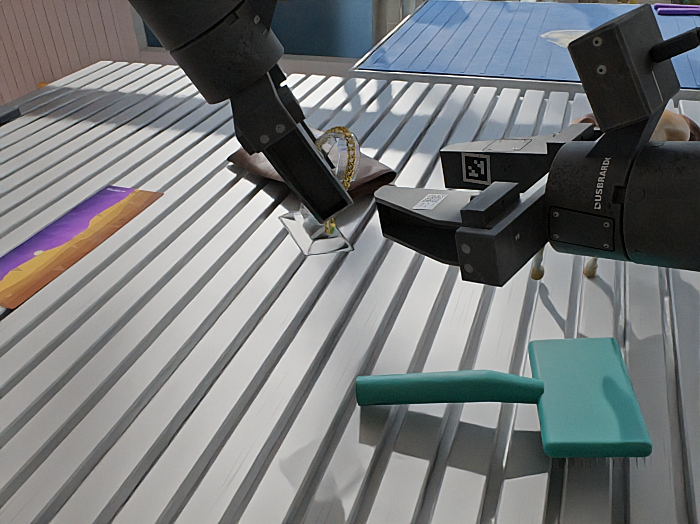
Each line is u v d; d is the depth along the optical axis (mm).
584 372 424
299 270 587
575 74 1023
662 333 495
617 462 411
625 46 265
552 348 447
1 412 452
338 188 396
